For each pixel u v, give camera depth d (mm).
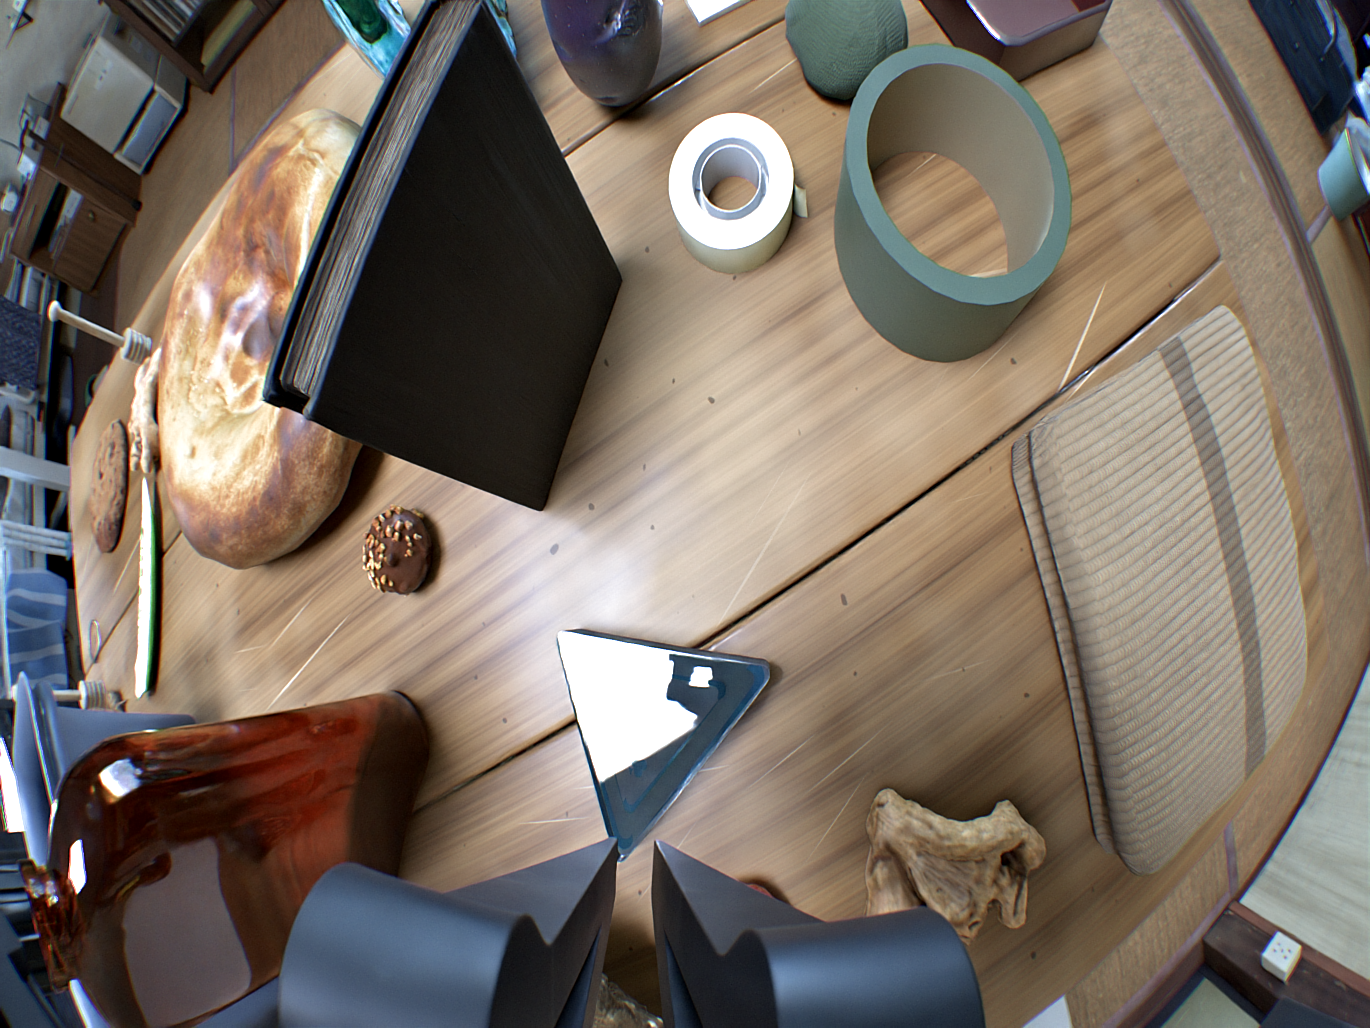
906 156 228
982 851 175
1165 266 199
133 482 315
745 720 218
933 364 218
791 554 222
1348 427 650
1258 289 754
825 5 203
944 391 216
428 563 244
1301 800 618
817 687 214
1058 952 181
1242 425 152
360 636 255
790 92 241
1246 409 154
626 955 217
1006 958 186
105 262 1461
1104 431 168
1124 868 179
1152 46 844
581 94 262
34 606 1044
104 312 1471
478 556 247
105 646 311
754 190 240
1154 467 161
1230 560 150
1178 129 821
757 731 217
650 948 215
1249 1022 412
